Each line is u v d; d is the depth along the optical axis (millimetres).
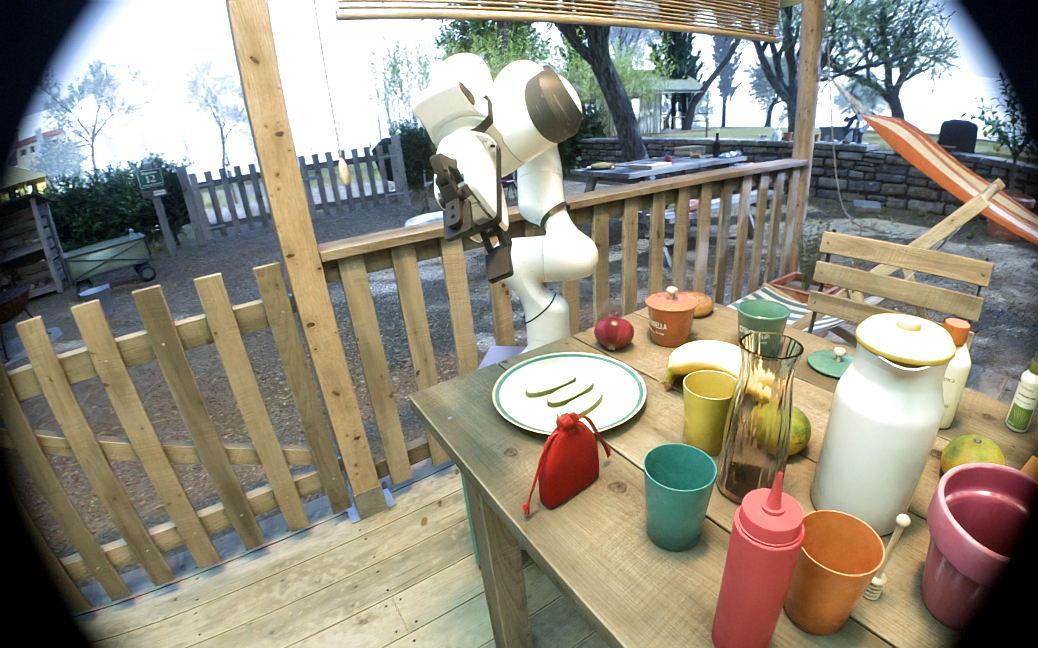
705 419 615
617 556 507
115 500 1118
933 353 397
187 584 1317
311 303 1266
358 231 6186
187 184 6017
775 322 841
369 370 1425
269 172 1114
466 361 1610
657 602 450
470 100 545
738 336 914
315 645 1143
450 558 1393
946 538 349
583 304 3192
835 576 352
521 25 20537
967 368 584
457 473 1744
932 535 370
